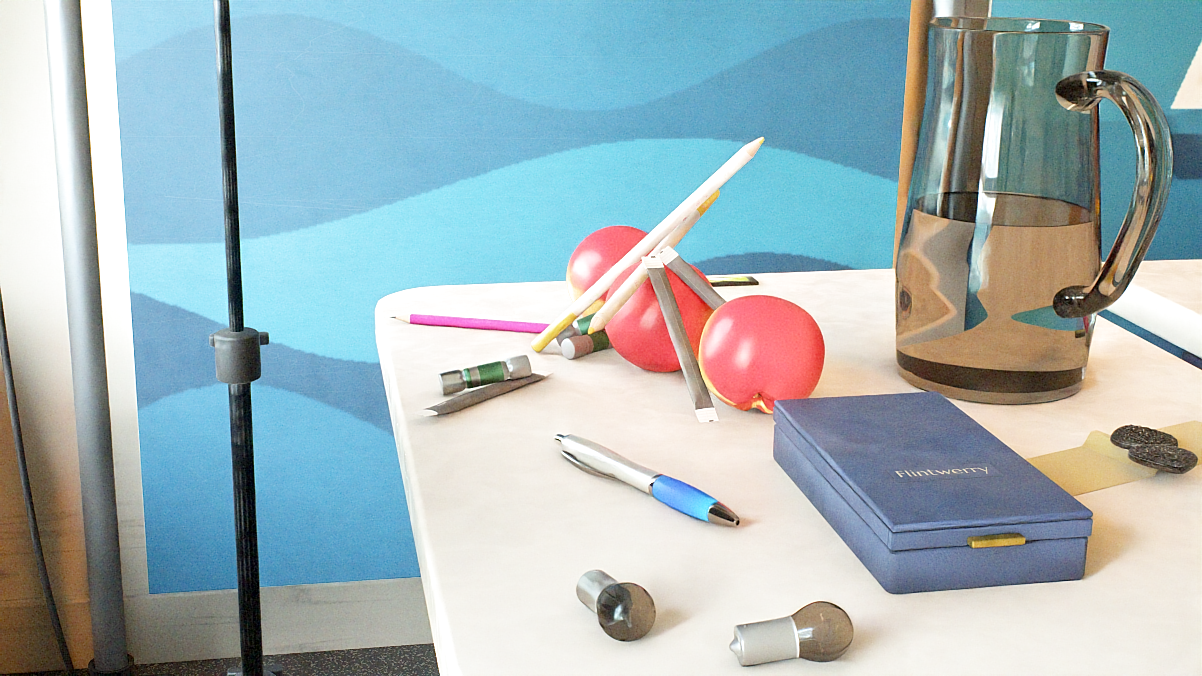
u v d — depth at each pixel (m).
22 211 1.929
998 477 0.681
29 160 1.913
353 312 1.760
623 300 0.860
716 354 0.829
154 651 2.111
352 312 1.759
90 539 1.768
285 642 2.145
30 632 2.069
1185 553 0.682
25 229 1.935
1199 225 1.941
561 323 0.955
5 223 1.929
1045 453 0.802
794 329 0.824
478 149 1.738
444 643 0.599
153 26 1.636
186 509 1.783
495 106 1.729
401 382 0.906
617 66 1.744
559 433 0.824
